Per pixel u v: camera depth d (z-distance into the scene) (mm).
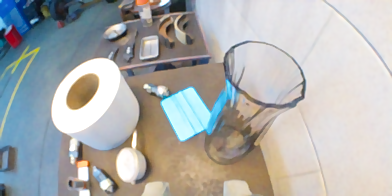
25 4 2718
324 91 201
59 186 215
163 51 693
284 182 336
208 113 303
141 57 642
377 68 92
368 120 113
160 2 929
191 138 281
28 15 3032
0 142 1097
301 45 240
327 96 195
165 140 280
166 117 305
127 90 259
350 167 138
